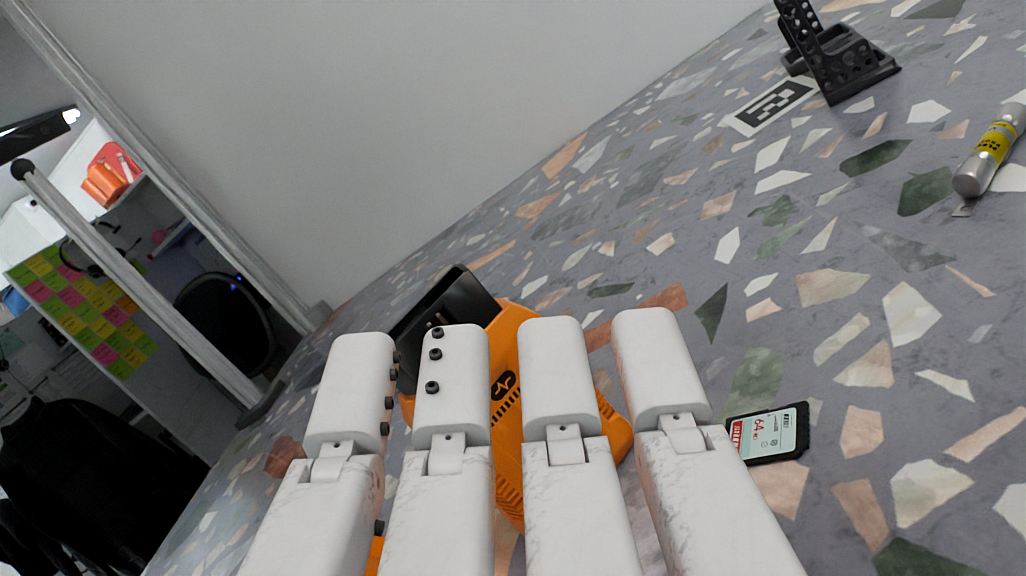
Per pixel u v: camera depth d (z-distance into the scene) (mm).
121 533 1894
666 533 82
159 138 838
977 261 202
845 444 184
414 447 106
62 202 637
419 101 786
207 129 826
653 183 475
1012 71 270
